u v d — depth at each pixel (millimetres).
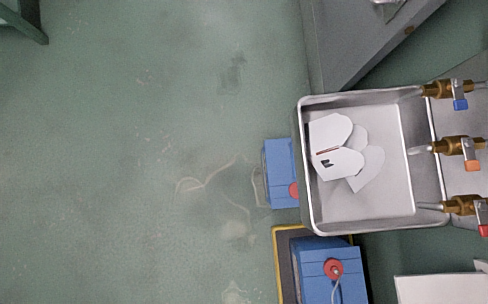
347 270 1290
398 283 775
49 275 1703
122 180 1756
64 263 1709
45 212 1739
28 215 1738
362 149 995
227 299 1684
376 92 929
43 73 1826
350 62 1169
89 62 1833
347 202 1036
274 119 1791
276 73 1822
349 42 1160
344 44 1211
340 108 1071
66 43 1845
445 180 890
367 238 1533
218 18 1860
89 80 1821
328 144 959
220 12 1864
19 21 1631
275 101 1803
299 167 970
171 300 1685
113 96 1810
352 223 987
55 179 1759
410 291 774
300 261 1297
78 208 1741
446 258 948
